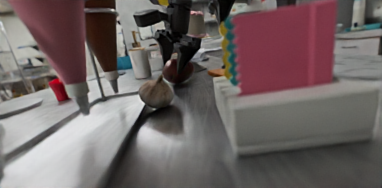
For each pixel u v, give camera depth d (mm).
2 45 4895
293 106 124
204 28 599
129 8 3332
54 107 419
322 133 130
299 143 133
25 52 4976
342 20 1955
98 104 364
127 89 500
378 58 473
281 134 130
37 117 352
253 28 136
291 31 136
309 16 133
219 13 462
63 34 179
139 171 138
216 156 142
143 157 156
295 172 113
